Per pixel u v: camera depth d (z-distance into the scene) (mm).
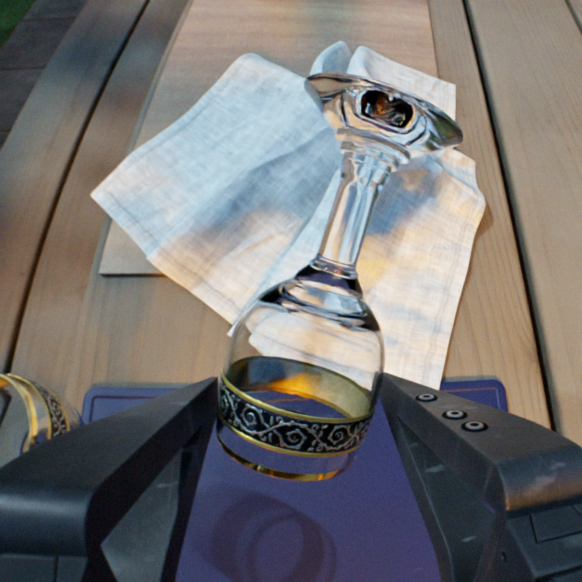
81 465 59
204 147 283
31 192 524
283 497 210
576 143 387
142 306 233
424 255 288
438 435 99
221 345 237
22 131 558
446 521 102
